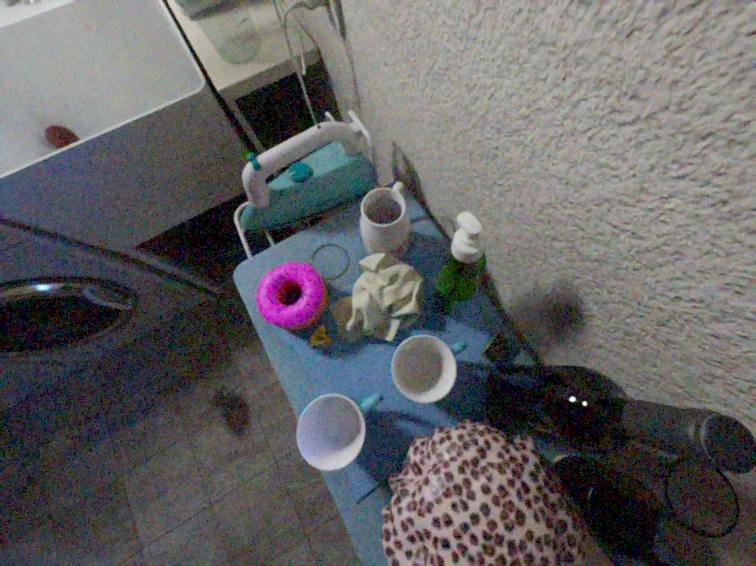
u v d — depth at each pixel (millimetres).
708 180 163
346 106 684
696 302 203
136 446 1209
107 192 681
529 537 254
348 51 508
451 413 421
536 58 214
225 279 1428
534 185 282
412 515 280
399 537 282
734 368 204
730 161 151
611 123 192
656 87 162
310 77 845
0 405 1206
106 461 1195
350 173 498
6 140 737
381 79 452
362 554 375
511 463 290
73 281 859
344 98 666
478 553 250
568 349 381
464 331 457
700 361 224
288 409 1239
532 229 319
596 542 360
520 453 300
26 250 723
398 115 465
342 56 544
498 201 348
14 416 1257
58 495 1162
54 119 857
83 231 735
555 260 312
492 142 303
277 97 1289
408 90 398
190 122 646
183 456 1194
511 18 215
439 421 419
